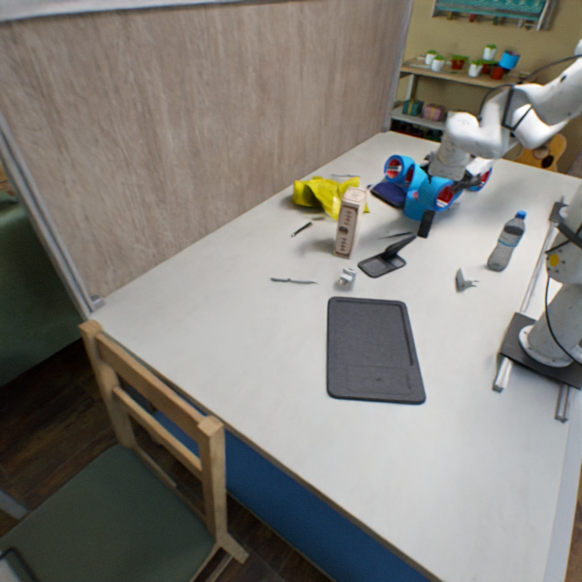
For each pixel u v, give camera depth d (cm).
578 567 122.1
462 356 90.1
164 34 84.4
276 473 120.8
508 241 107.6
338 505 64.7
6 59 63.2
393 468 69.5
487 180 157.7
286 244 123.2
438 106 309.2
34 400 162.4
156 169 98.0
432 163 104.7
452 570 57.8
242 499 114.5
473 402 80.6
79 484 94.3
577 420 78.4
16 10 59.2
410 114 319.2
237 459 123.8
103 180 87.1
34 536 85.1
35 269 140.4
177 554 83.8
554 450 73.0
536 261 120.8
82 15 69.7
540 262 117.1
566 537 61.8
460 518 63.4
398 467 69.6
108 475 96.0
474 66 269.3
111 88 79.8
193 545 85.5
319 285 108.2
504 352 88.1
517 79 271.7
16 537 85.1
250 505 113.3
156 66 86.0
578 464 71.3
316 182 131.3
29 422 154.7
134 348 88.7
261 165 133.8
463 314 101.1
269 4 105.7
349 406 79.0
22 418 155.9
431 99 337.2
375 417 77.3
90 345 78.5
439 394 81.9
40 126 71.8
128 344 89.5
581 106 68.0
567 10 252.2
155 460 144.9
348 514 64.3
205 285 106.6
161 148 96.5
